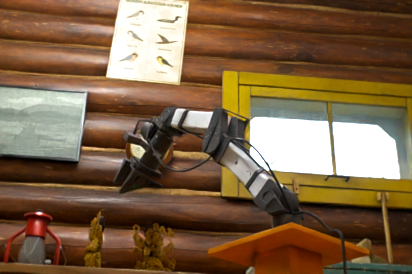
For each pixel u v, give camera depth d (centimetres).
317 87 254.8
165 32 263.5
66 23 262.4
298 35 271.8
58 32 261.3
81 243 216.6
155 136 174.8
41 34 260.9
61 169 230.3
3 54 252.2
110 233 220.5
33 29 260.5
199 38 265.6
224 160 149.0
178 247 218.7
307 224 229.1
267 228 228.5
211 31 268.4
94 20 266.3
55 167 230.2
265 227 228.3
